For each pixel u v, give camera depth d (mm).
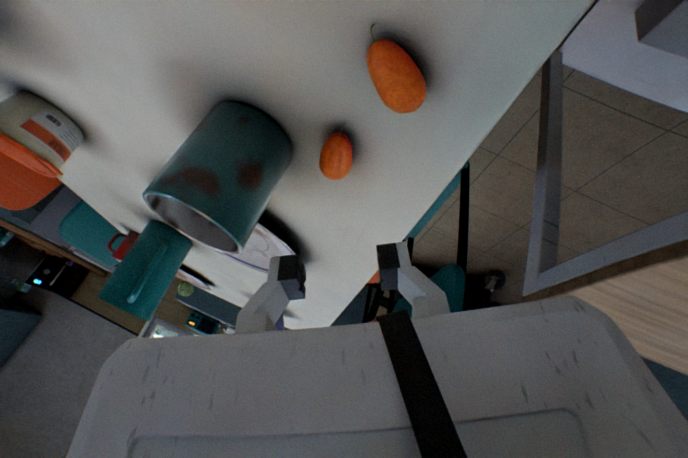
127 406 106
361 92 187
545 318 107
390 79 147
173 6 177
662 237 241
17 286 2169
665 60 563
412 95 151
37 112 347
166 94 257
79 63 263
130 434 99
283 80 200
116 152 414
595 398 87
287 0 151
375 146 223
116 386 112
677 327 300
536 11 116
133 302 580
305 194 319
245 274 763
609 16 539
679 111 748
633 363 89
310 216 357
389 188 259
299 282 153
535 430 86
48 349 2409
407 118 191
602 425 82
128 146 381
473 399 93
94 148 433
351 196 291
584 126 876
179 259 663
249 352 115
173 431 98
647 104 760
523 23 122
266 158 230
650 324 314
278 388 105
